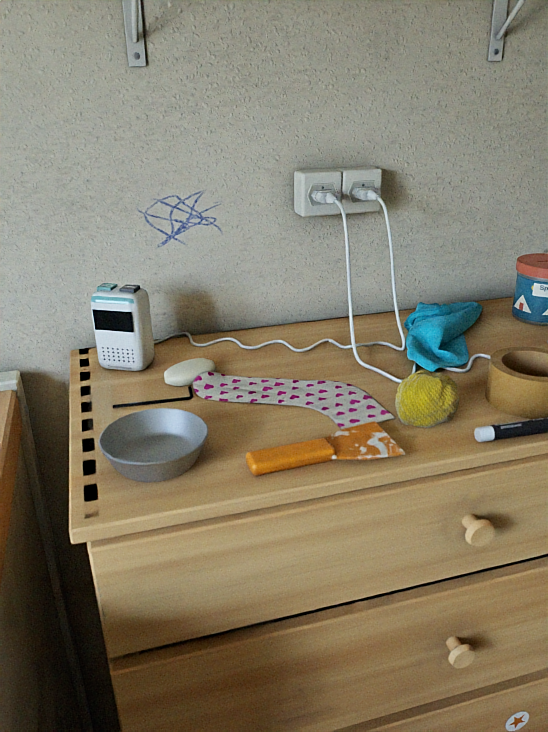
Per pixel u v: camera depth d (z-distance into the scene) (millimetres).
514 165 1024
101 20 786
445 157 985
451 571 704
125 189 873
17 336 912
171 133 861
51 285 897
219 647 654
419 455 658
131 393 797
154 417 693
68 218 868
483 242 1064
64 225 870
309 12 849
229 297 978
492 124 985
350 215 980
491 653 785
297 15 846
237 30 833
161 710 665
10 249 863
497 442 678
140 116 842
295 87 882
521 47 949
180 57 827
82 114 822
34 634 810
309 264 993
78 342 940
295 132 907
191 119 861
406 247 1028
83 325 932
